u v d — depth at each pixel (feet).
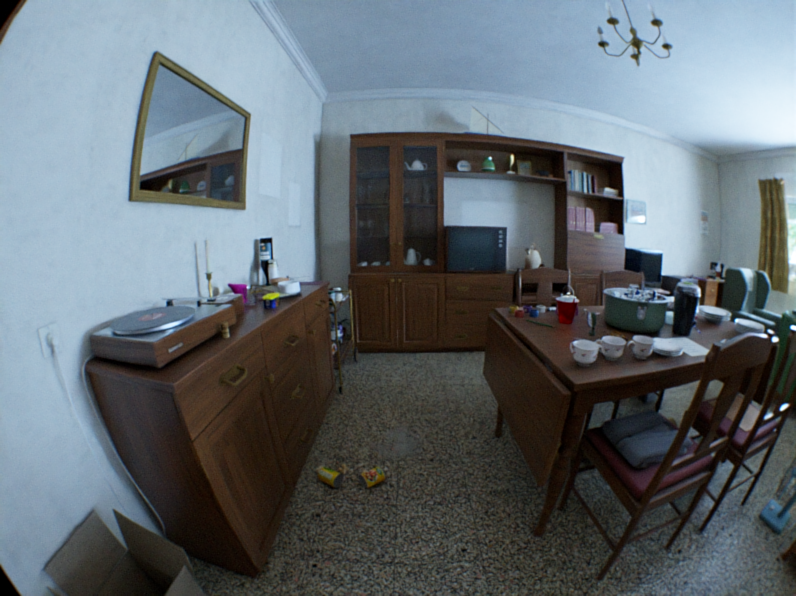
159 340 1.863
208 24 2.754
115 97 1.674
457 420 6.267
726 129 6.824
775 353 2.658
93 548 0.959
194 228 3.766
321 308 5.990
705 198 10.558
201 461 1.901
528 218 10.708
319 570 2.662
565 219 9.862
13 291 0.846
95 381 1.746
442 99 9.792
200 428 1.989
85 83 1.160
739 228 9.459
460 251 9.380
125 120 1.961
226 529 2.065
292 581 2.414
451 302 9.685
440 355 9.946
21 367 0.884
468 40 6.256
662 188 10.491
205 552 2.195
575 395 2.667
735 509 2.159
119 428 1.843
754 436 1.870
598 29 3.467
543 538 3.096
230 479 2.284
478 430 5.868
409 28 5.771
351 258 9.768
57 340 1.314
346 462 4.882
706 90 5.152
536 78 7.978
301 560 2.768
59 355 1.388
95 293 1.938
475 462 4.899
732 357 1.530
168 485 1.965
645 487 2.087
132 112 2.029
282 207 7.225
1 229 0.643
